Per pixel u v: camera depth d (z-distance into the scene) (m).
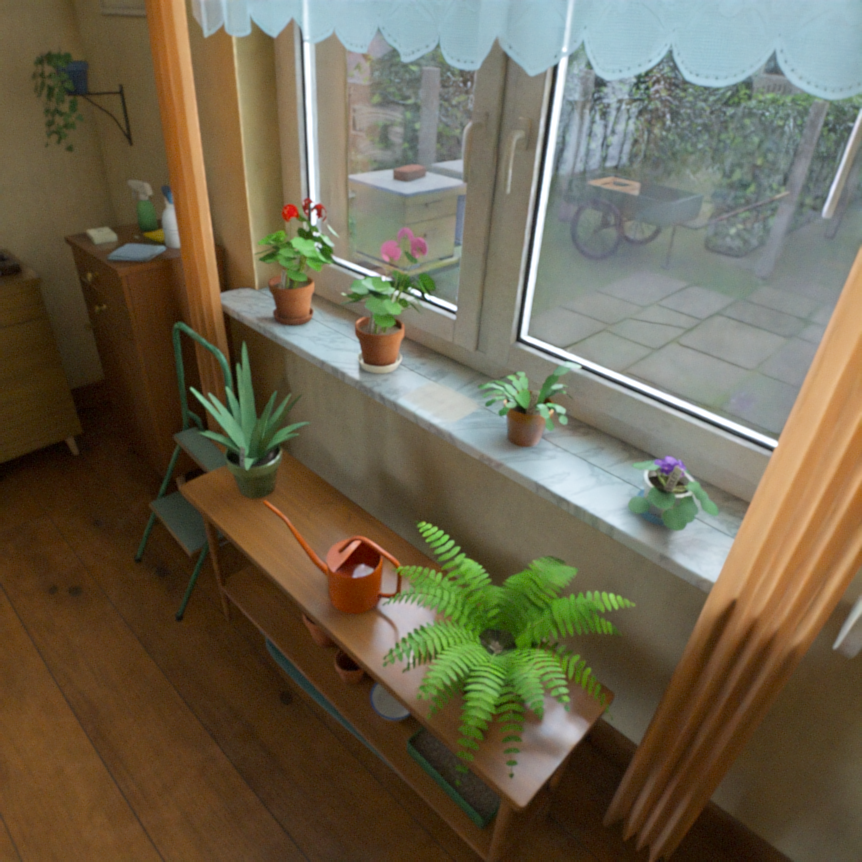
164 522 2.042
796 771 1.291
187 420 2.080
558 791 1.614
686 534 1.196
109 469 2.625
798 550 0.937
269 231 2.050
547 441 1.439
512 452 1.393
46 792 1.522
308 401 2.147
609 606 1.107
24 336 2.280
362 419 1.953
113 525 2.346
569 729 1.174
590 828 1.539
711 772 1.218
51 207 2.548
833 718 1.184
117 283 1.974
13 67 2.241
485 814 1.362
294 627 1.805
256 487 1.650
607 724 1.668
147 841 1.449
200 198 1.767
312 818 1.523
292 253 1.756
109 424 2.905
